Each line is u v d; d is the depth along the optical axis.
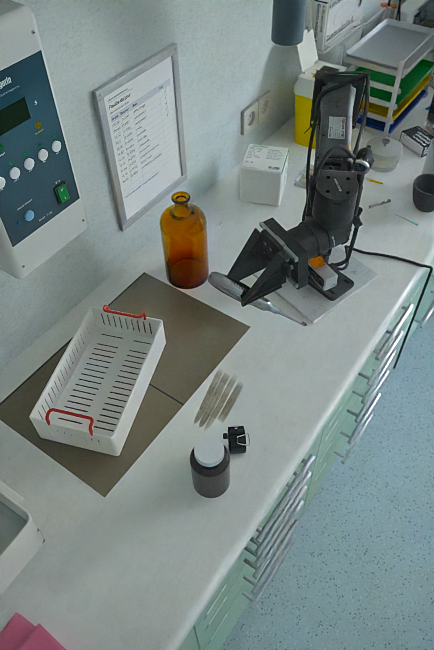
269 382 1.089
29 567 0.873
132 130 1.120
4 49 0.713
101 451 0.987
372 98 1.566
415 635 1.577
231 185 1.501
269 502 0.940
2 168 0.791
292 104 1.682
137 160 1.175
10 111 0.760
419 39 1.615
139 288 1.258
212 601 1.060
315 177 0.853
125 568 0.869
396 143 1.520
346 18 1.562
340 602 1.637
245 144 1.548
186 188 1.394
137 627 0.816
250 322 1.189
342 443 1.748
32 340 1.157
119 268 1.302
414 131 1.594
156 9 1.038
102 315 1.135
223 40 1.253
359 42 1.583
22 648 0.789
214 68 1.271
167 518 0.919
